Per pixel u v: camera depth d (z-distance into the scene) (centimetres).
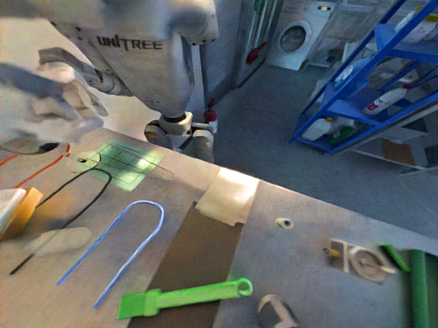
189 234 27.3
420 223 106.5
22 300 21.9
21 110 12.0
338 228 29.0
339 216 30.3
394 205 113.6
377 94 109.1
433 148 125.3
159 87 38.0
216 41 112.8
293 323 17.1
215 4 91.8
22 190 27.3
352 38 127.0
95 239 26.7
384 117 93.8
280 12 200.1
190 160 37.1
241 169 128.2
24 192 27.6
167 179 30.8
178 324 20.8
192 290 22.2
